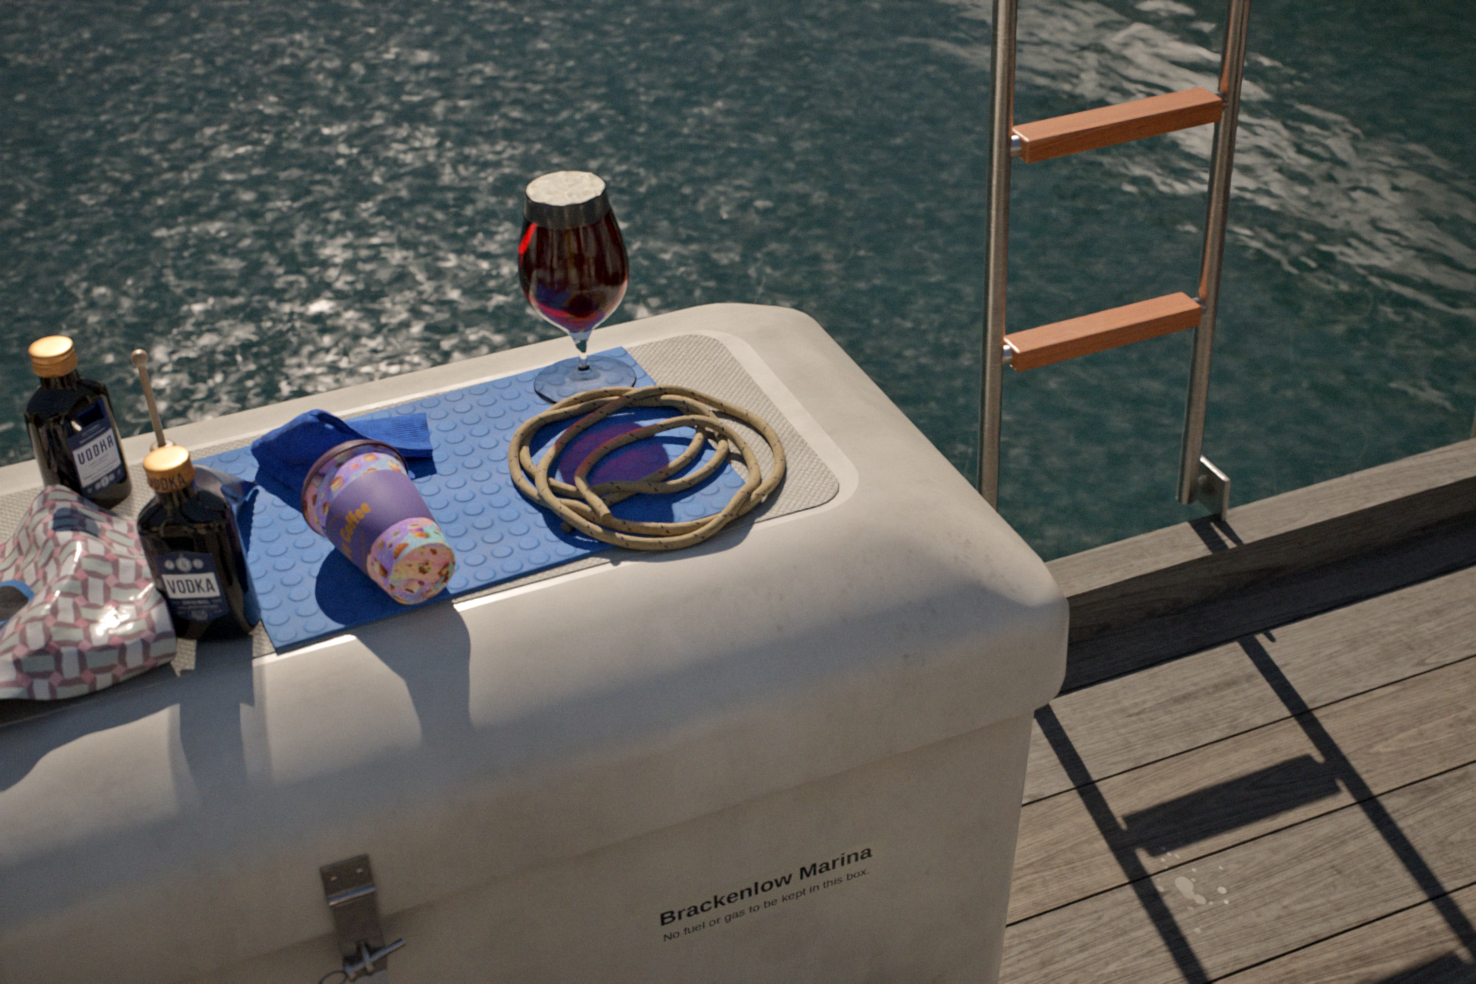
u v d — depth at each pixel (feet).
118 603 4.447
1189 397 7.672
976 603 4.764
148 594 4.455
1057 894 6.549
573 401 5.233
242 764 4.264
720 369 5.424
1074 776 7.021
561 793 4.450
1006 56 6.486
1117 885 6.574
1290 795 6.901
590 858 4.677
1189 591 7.772
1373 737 7.135
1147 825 6.803
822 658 4.633
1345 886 6.533
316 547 4.768
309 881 4.293
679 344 5.547
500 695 4.436
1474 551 8.048
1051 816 6.857
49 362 4.687
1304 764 7.030
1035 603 4.809
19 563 4.668
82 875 4.121
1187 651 7.581
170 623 4.380
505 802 4.400
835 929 5.199
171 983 4.367
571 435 5.111
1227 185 7.145
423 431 5.125
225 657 4.442
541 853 4.522
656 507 4.857
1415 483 8.060
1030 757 7.113
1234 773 7.004
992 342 7.100
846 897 5.143
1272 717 7.246
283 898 4.289
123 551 4.613
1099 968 6.277
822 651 4.638
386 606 4.560
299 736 4.309
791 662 4.613
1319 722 7.213
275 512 4.899
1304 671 7.456
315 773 4.292
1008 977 6.259
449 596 4.594
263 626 4.532
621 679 4.509
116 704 4.325
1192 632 7.676
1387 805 6.842
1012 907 6.508
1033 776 7.029
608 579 4.650
